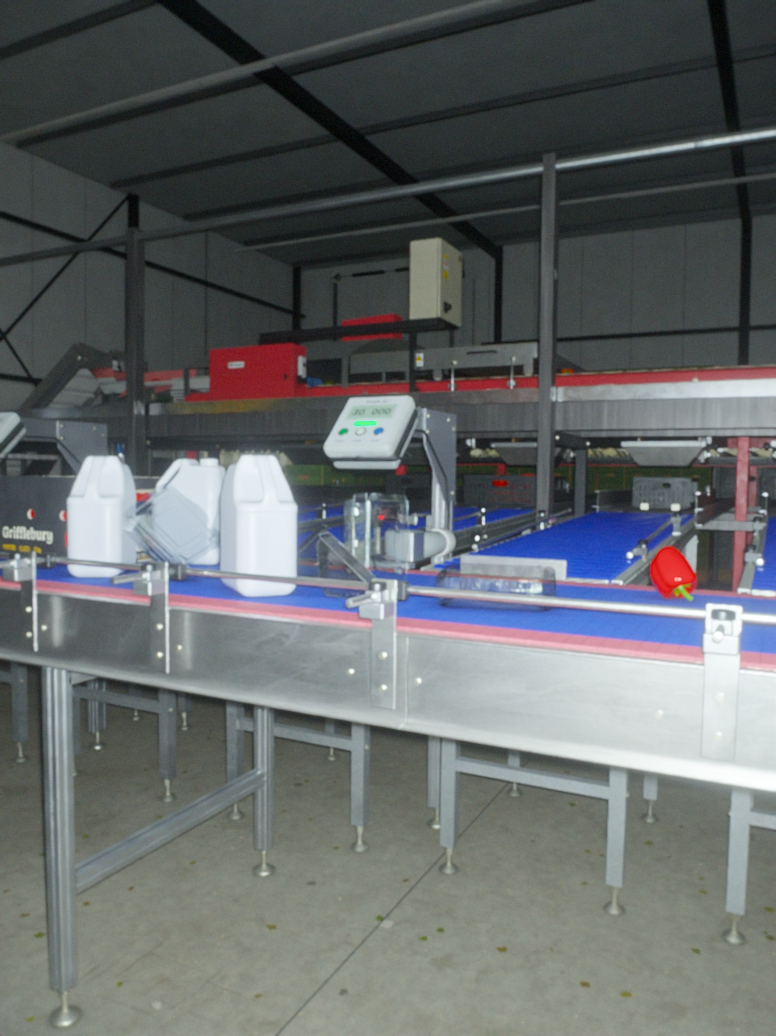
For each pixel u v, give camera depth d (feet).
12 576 4.885
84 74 31.090
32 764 9.768
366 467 6.519
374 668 3.904
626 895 6.852
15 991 5.430
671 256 49.161
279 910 6.564
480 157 39.108
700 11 26.274
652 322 49.863
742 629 3.964
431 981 5.645
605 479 29.170
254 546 4.774
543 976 5.710
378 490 16.484
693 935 6.235
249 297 54.980
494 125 35.467
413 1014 5.285
